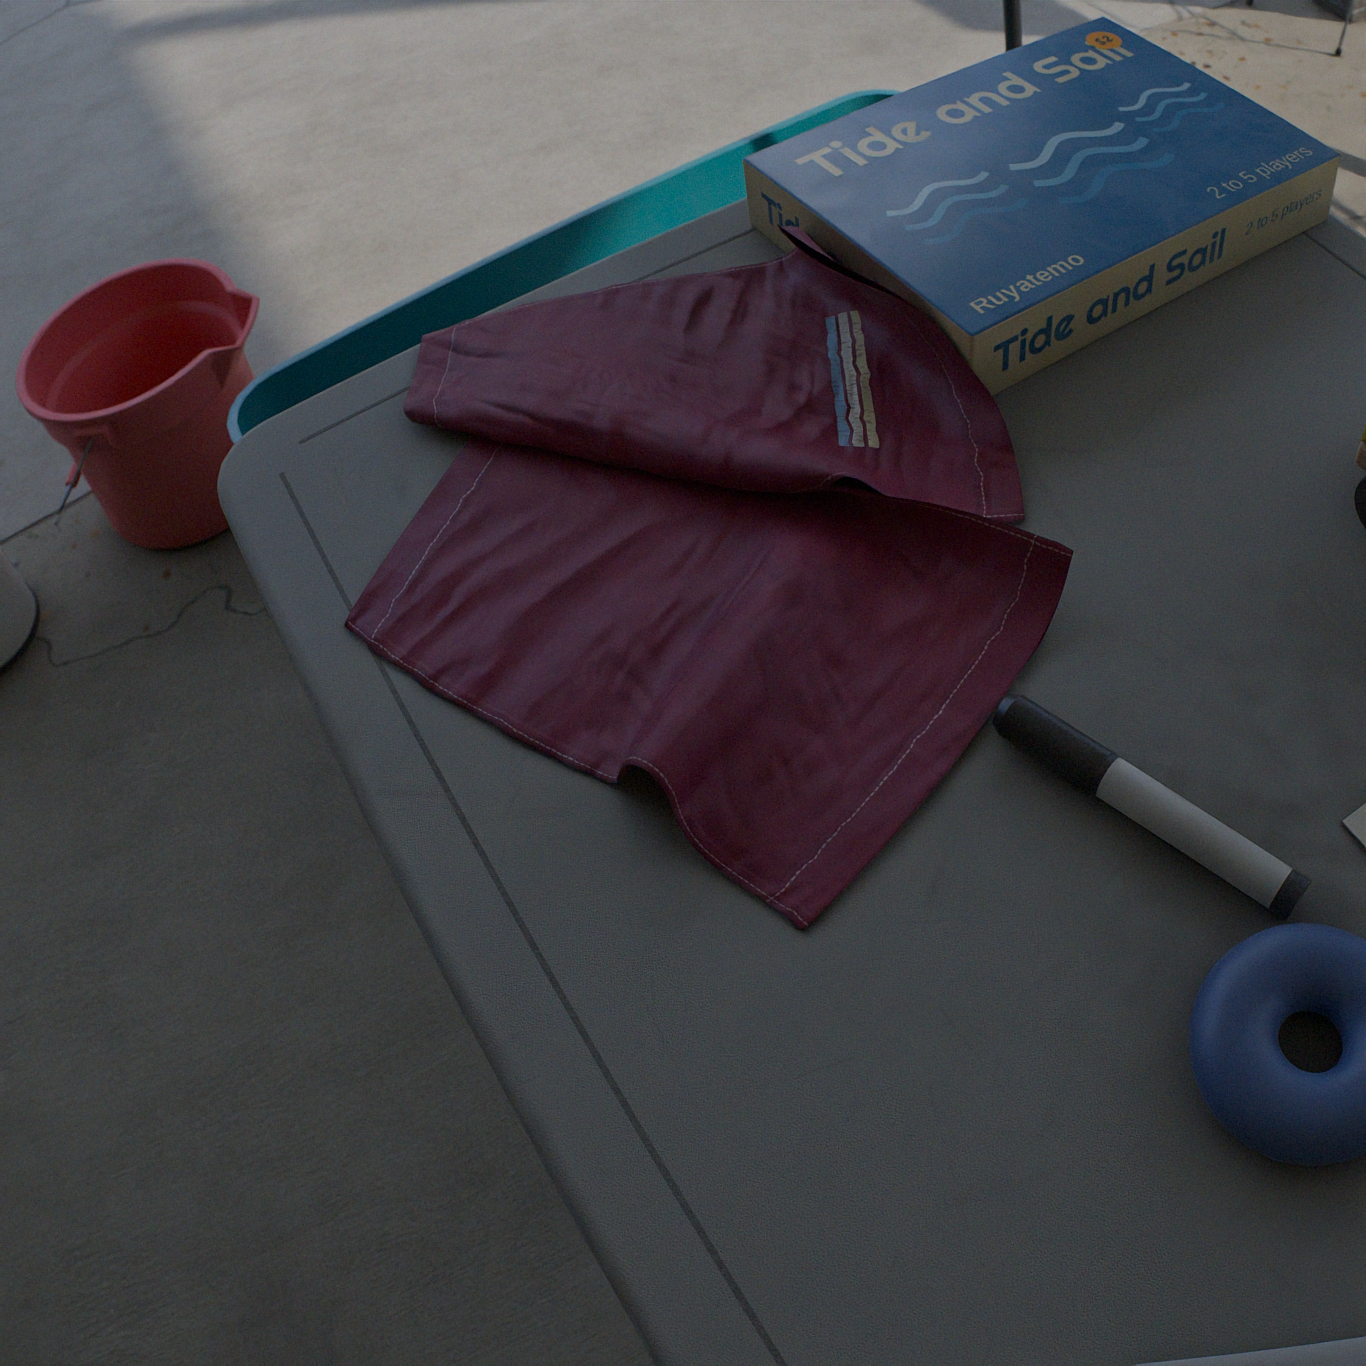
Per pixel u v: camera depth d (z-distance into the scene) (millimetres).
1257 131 682
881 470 620
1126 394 636
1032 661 554
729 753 528
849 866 509
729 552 603
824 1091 462
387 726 576
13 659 1642
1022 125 702
